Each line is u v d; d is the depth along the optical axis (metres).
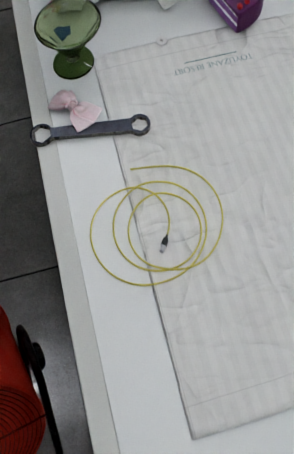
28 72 1.393
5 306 2.095
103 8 1.488
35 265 2.167
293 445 0.958
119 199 1.209
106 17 1.471
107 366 1.043
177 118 1.297
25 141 2.445
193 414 0.989
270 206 1.177
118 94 1.339
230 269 1.116
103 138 1.286
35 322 2.060
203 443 0.970
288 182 1.203
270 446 0.960
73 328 1.080
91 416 1.001
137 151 1.259
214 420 0.981
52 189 1.228
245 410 0.985
